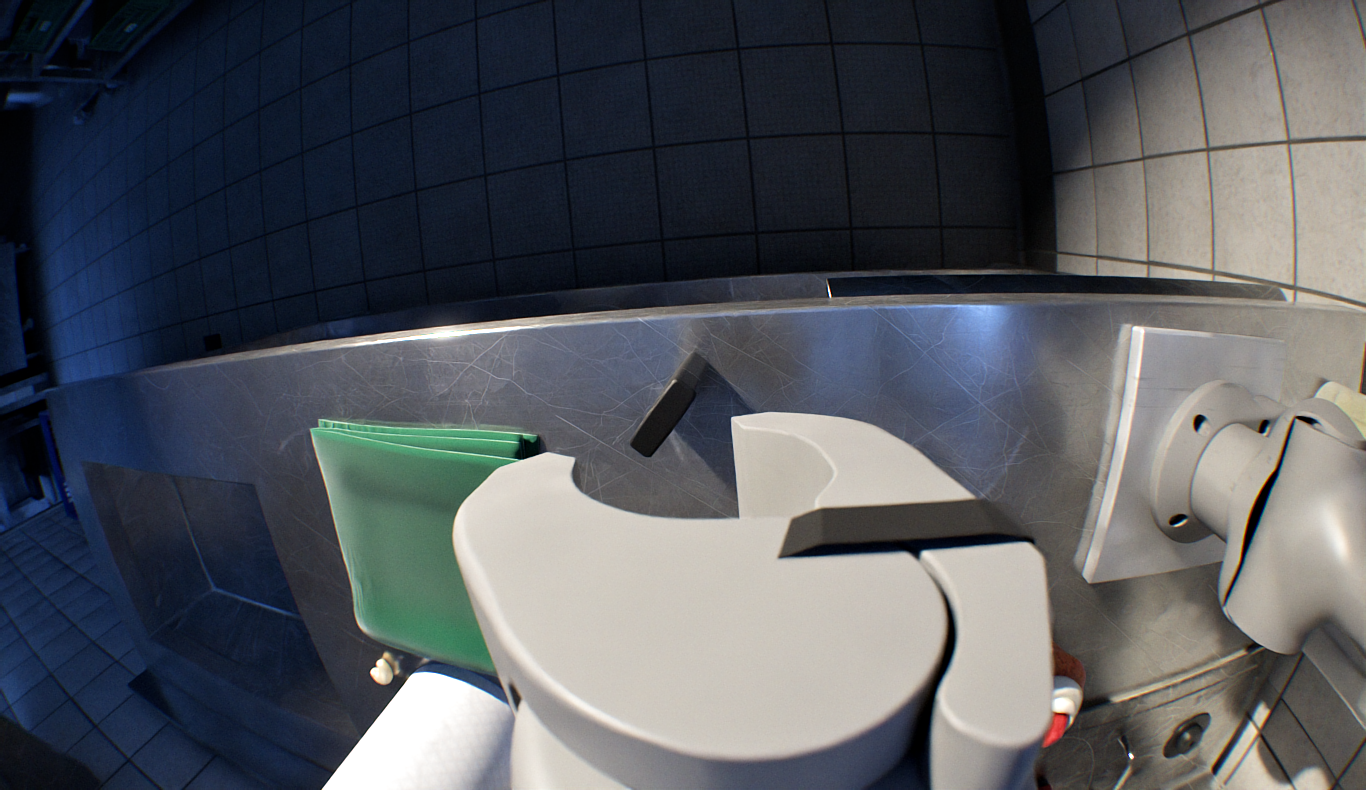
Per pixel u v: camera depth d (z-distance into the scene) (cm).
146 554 59.0
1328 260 22.8
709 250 114.6
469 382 31.7
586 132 112.6
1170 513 22.9
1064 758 30.3
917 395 27.1
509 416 31.7
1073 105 69.6
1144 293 27.4
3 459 176.9
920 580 5.7
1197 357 21.8
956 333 25.9
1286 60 20.9
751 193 110.0
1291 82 21.4
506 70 111.6
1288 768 18.0
